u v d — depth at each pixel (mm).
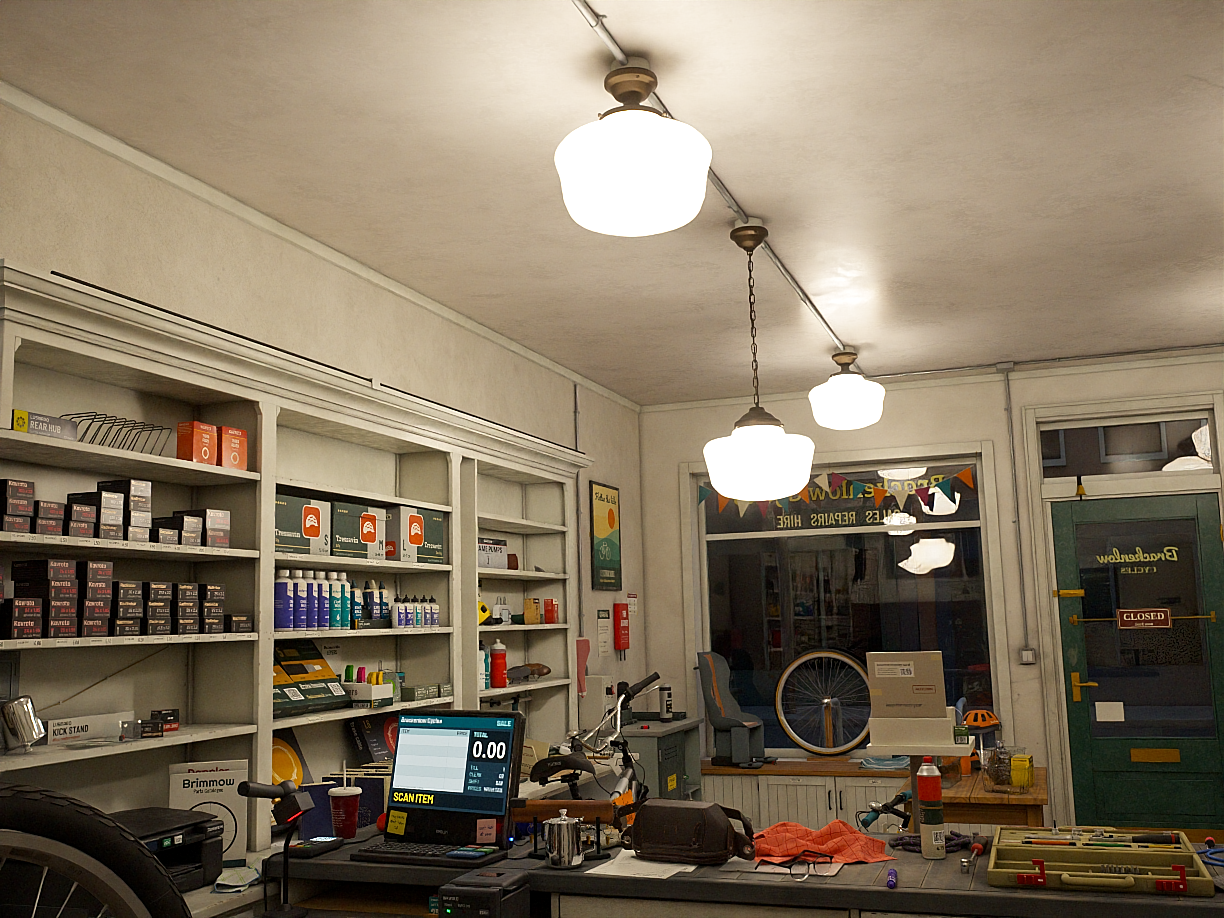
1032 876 2482
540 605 6067
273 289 4252
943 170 3956
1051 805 6966
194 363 3375
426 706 4788
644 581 7990
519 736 3096
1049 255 4939
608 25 2933
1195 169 4010
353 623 4197
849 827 2970
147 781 3468
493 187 3998
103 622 3022
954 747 3236
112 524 3071
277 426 4195
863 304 5637
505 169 3842
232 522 3693
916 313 5834
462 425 4808
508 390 6123
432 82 3214
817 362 6898
